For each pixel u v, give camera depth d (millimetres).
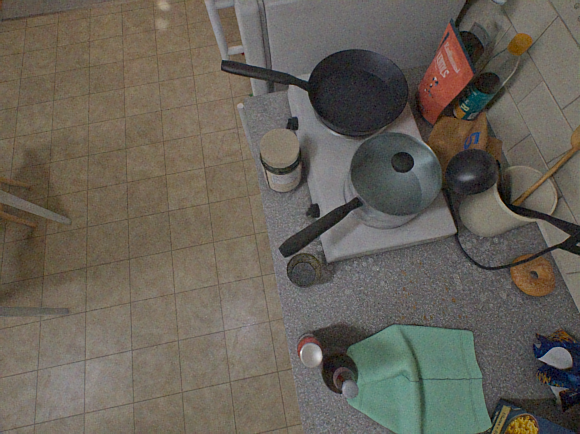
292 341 624
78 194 1736
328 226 504
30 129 1882
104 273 1591
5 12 2202
